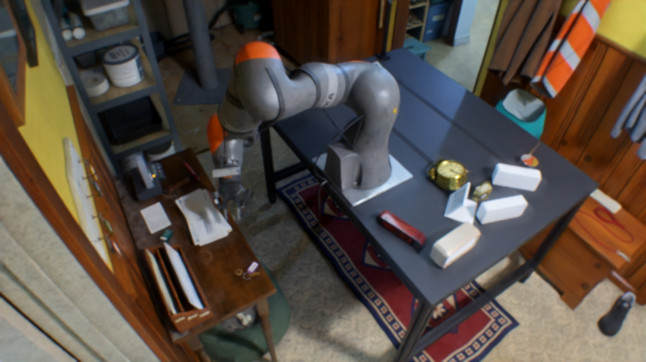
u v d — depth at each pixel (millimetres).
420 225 1418
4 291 531
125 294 763
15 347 556
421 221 1431
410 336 1477
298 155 1755
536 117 2066
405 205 1482
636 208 1863
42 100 818
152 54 1905
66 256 560
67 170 780
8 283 527
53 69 1190
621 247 1738
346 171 1477
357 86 1274
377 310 2015
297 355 1861
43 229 510
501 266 2205
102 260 688
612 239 1771
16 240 495
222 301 1230
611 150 1875
